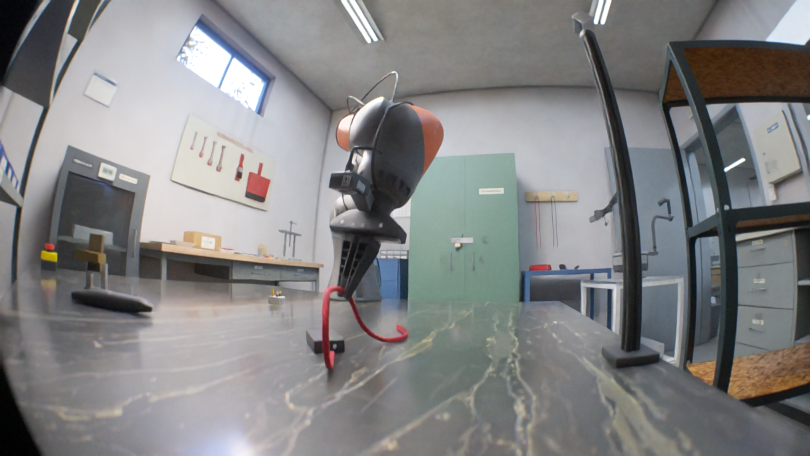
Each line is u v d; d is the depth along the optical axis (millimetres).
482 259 2214
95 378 73
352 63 2509
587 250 2497
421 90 3057
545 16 1872
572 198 2590
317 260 3033
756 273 895
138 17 692
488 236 2236
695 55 456
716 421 101
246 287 1094
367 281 1054
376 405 199
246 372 214
